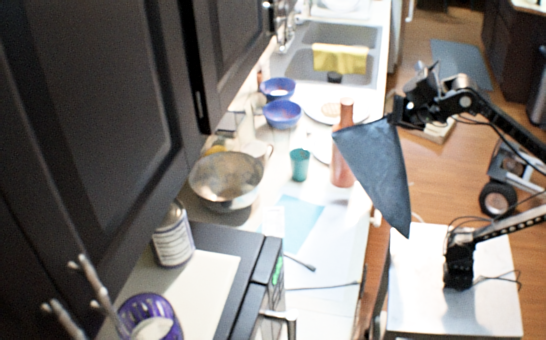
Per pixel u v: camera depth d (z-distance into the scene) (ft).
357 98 5.850
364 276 4.287
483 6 18.205
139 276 2.633
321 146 5.142
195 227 2.943
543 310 6.320
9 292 1.144
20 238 1.190
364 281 4.242
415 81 2.989
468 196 8.639
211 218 4.383
